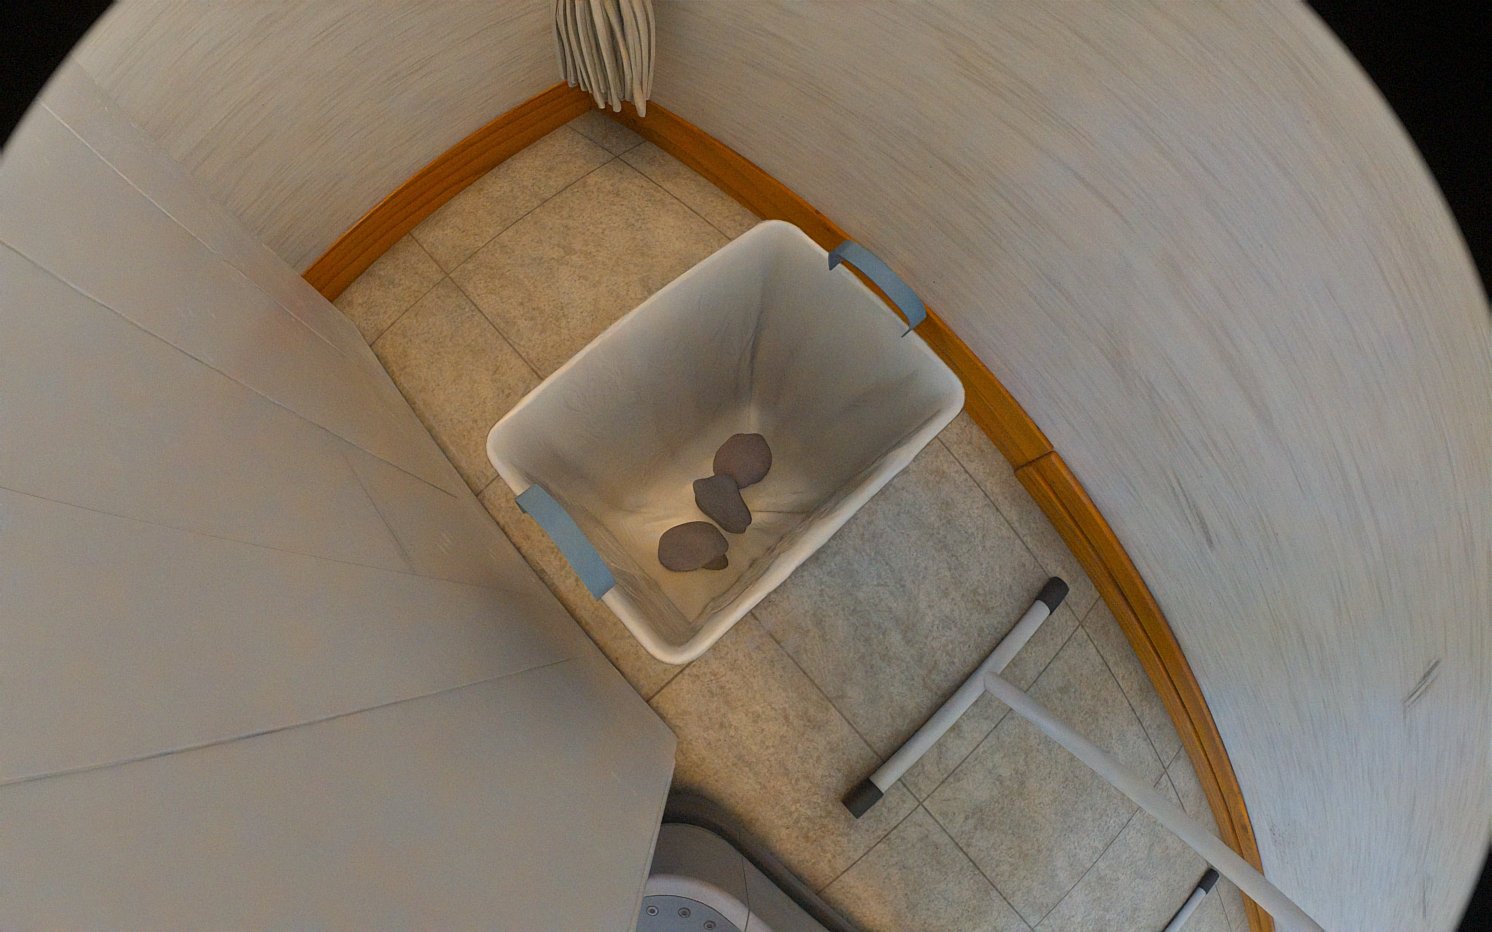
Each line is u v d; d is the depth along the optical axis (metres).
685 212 0.641
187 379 0.143
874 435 0.435
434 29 0.354
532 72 0.524
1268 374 0.221
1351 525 0.196
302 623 0.145
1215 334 0.249
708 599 0.578
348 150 0.438
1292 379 0.200
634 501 0.587
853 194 0.482
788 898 0.425
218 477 0.140
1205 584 0.416
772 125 0.470
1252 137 0.107
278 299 0.323
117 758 0.051
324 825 0.099
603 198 0.644
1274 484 0.268
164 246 0.151
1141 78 0.145
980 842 0.577
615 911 0.185
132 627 0.072
